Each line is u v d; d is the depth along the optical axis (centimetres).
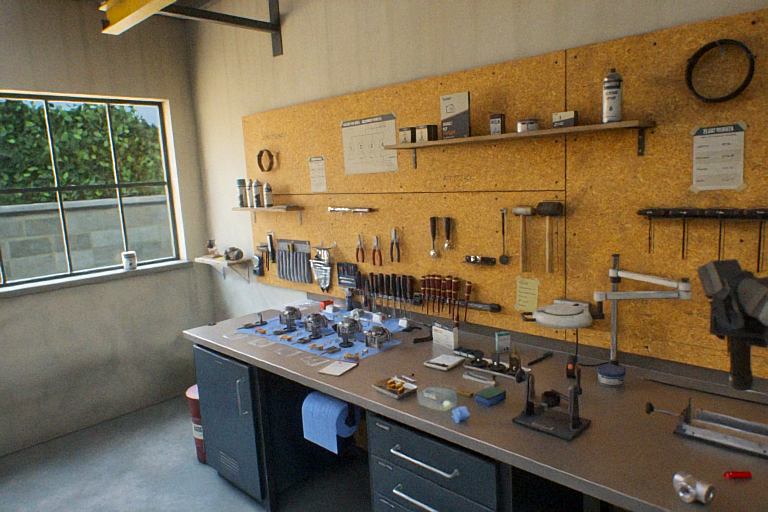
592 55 203.0
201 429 323.2
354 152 301.3
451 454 174.3
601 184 208.0
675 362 200.4
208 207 435.7
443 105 242.3
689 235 189.2
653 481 135.9
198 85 417.2
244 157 387.3
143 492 301.5
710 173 181.7
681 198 189.2
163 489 303.4
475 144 245.1
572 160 214.6
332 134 312.1
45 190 368.9
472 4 239.3
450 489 177.9
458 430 167.6
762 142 170.5
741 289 98.6
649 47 189.0
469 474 170.2
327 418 221.0
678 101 185.2
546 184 223.9
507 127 232.5
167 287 423.2
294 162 341.3
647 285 201.7
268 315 320.7
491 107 236.5
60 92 360.5
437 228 268.1
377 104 283.7
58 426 374.7
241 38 367.4
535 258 232.7
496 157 238.5
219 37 386.3
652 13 189.9
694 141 183.5
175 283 427.7
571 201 217.4
